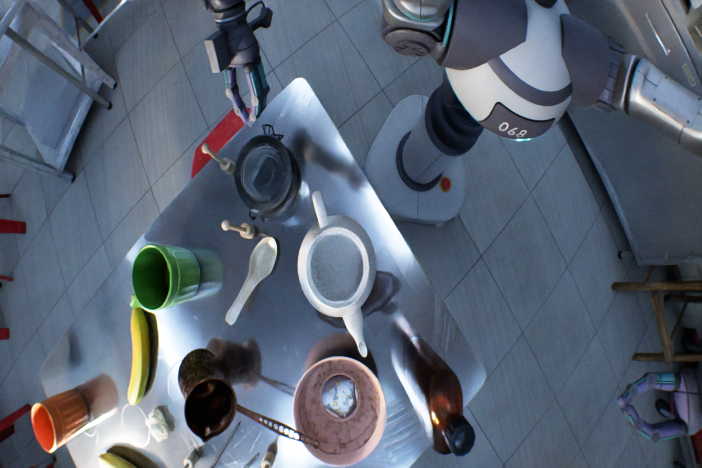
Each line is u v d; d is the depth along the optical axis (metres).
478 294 1.226
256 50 0.297
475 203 1.293
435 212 1.005
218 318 0.445
